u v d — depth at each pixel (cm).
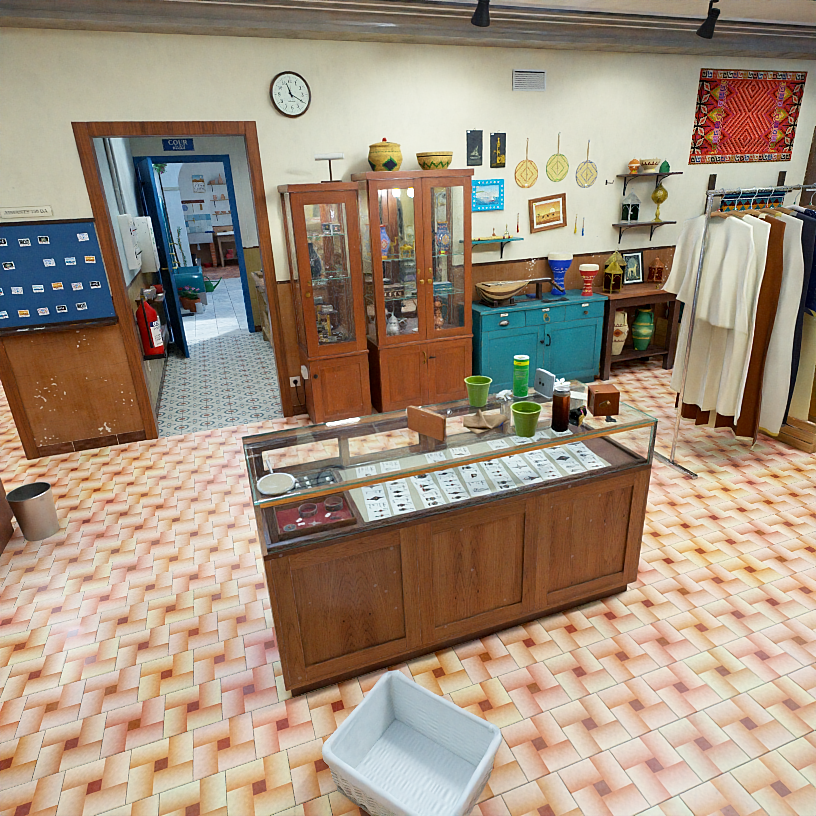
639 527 238.5
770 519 302.6
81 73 346.6
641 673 212.1
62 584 275.2
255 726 197.6
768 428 338.7
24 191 356.6
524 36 407.6
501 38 402.6
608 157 489.6
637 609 243.6
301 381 462.1
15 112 342.1
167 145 652.2
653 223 505.0
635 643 225.8
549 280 479.3
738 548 280.3
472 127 440.3
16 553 301.1
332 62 391.8
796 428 392.9
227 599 260.2
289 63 383.0
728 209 536.1
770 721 191.5
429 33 385.1
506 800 170.5
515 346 470.5
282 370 452.3
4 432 461.3
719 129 518.3
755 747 183.0
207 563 286.2
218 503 341.4
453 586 214.3
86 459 406.9
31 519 305.4
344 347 414.3
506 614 228.4
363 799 166.8
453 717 181.0
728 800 167.9
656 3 392.1
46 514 310.1
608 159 490.3
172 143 653.2
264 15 349.9
